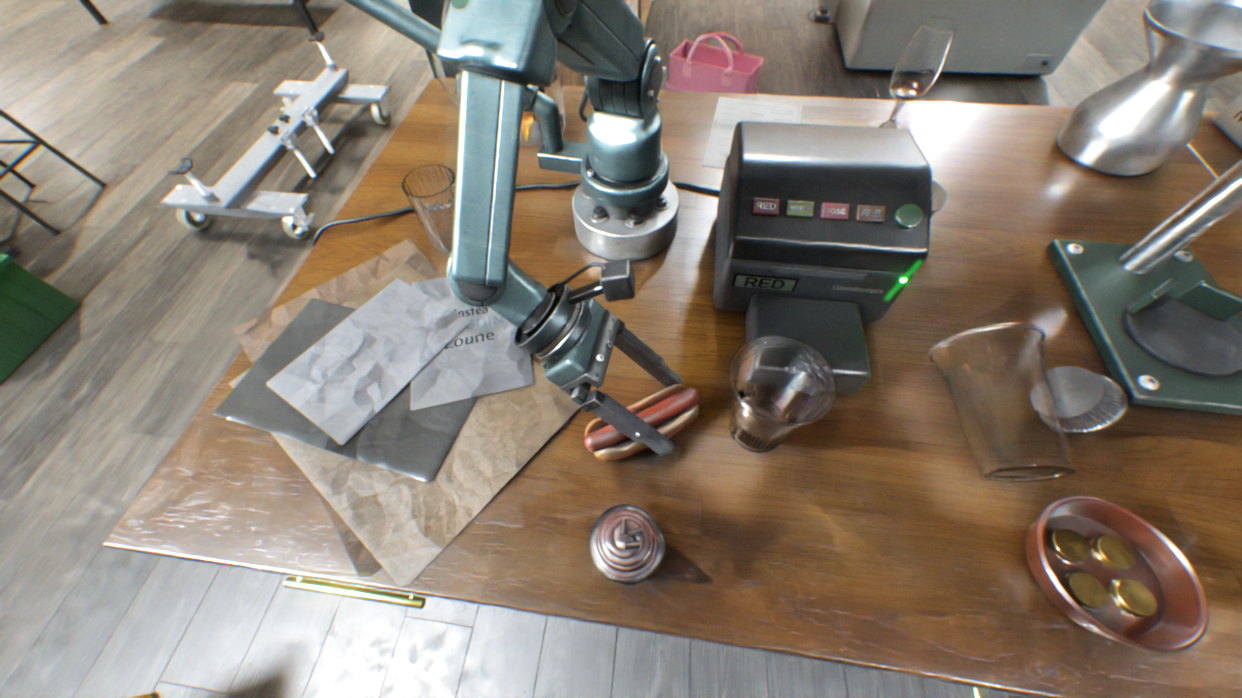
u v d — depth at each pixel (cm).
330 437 49.5
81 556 135.1
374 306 59.2
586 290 37.0
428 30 52.1
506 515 45.0
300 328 57.8
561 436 49.3
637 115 50.1
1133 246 57.4
